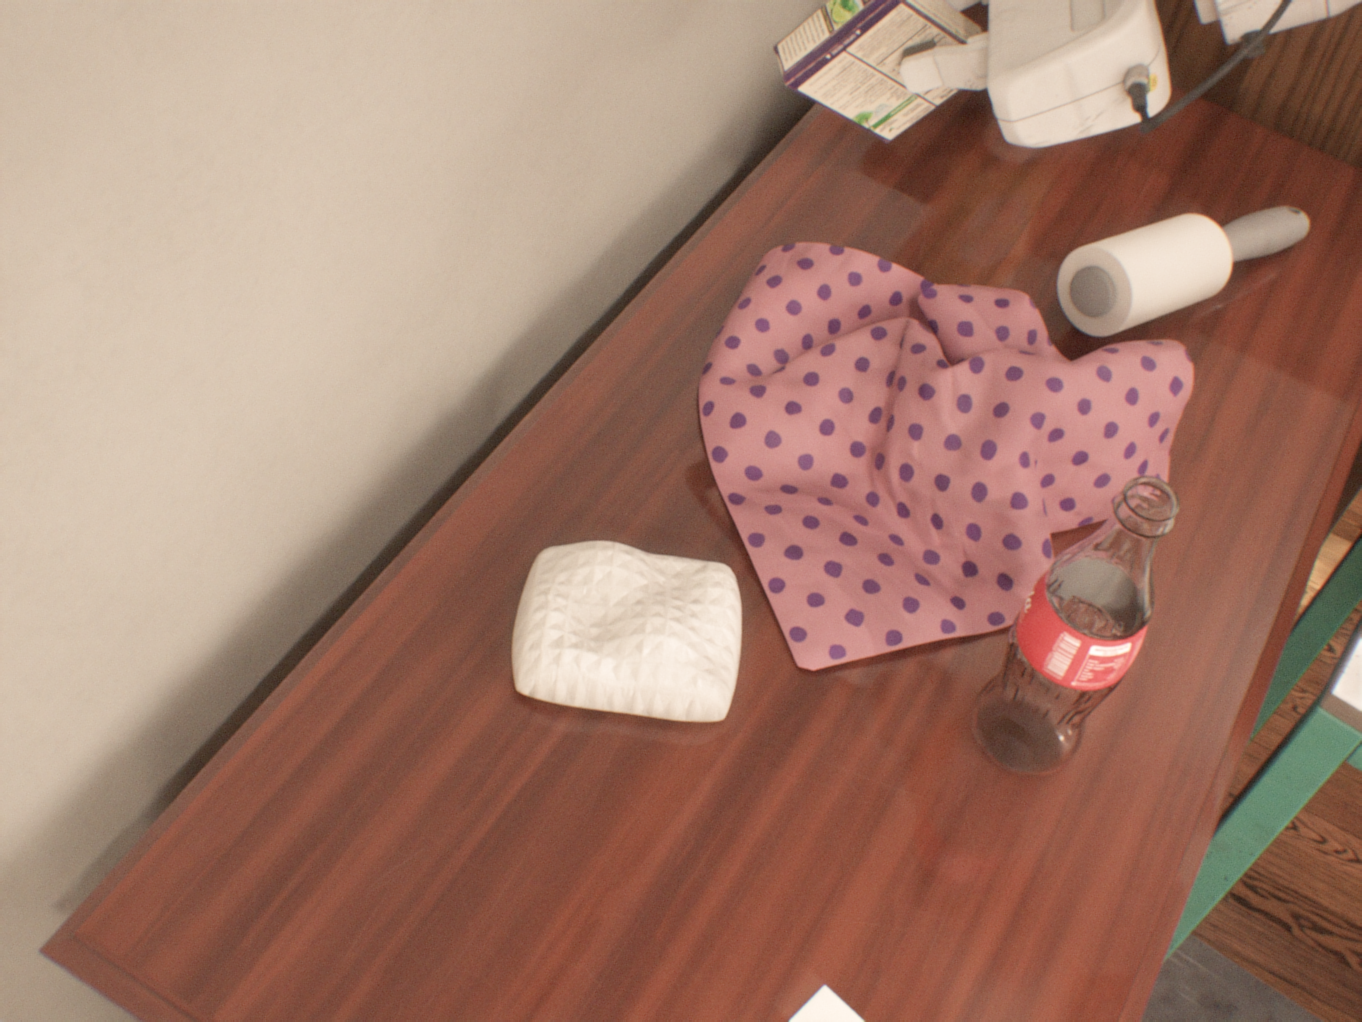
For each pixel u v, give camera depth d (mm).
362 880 656
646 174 969
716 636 730
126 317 563
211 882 645
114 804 731
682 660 711
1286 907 1780
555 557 748
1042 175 1025
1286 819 830
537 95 779
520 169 803
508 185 799
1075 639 654
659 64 902
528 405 977
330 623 861
